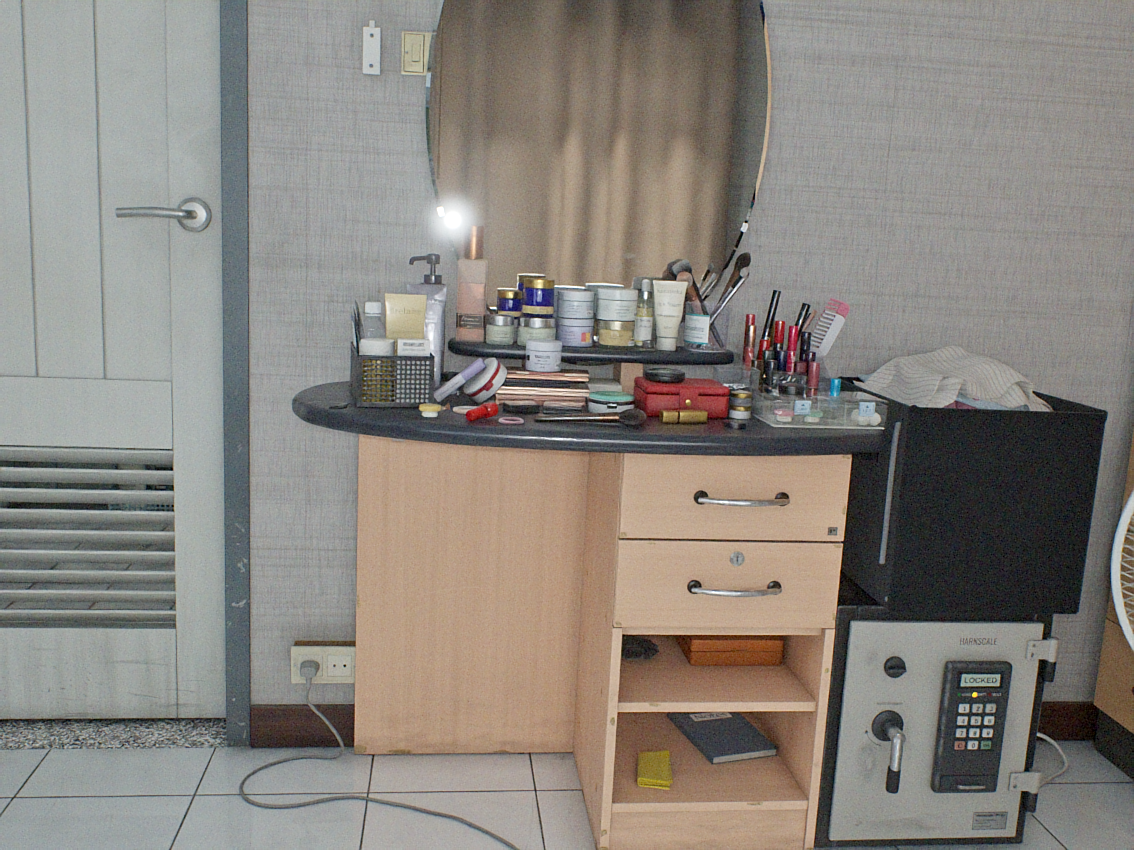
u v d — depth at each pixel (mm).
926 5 1912
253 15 1788
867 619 1696
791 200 1949
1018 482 1648
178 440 1990
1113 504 2136
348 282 1886
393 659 1975
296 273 1873
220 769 1927
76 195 1896
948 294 2016
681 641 1887
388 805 1835
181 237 1924
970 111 1957
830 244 1973
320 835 1736
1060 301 2044
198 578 2042
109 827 1728
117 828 1727
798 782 1774
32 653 2033
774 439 1544
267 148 1829
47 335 1934
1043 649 1723
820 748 1707
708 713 1993
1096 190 2012
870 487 1752
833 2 1893
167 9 1853
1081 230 2023
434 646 1980
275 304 1878
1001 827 1779
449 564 1954
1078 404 1718
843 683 1712
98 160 1892
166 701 2080
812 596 1654
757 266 1964
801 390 1671
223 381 1887
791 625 1659
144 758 1953
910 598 1664
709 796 1722
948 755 1720
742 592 1603
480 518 1945
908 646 1699
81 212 1902
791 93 1914
